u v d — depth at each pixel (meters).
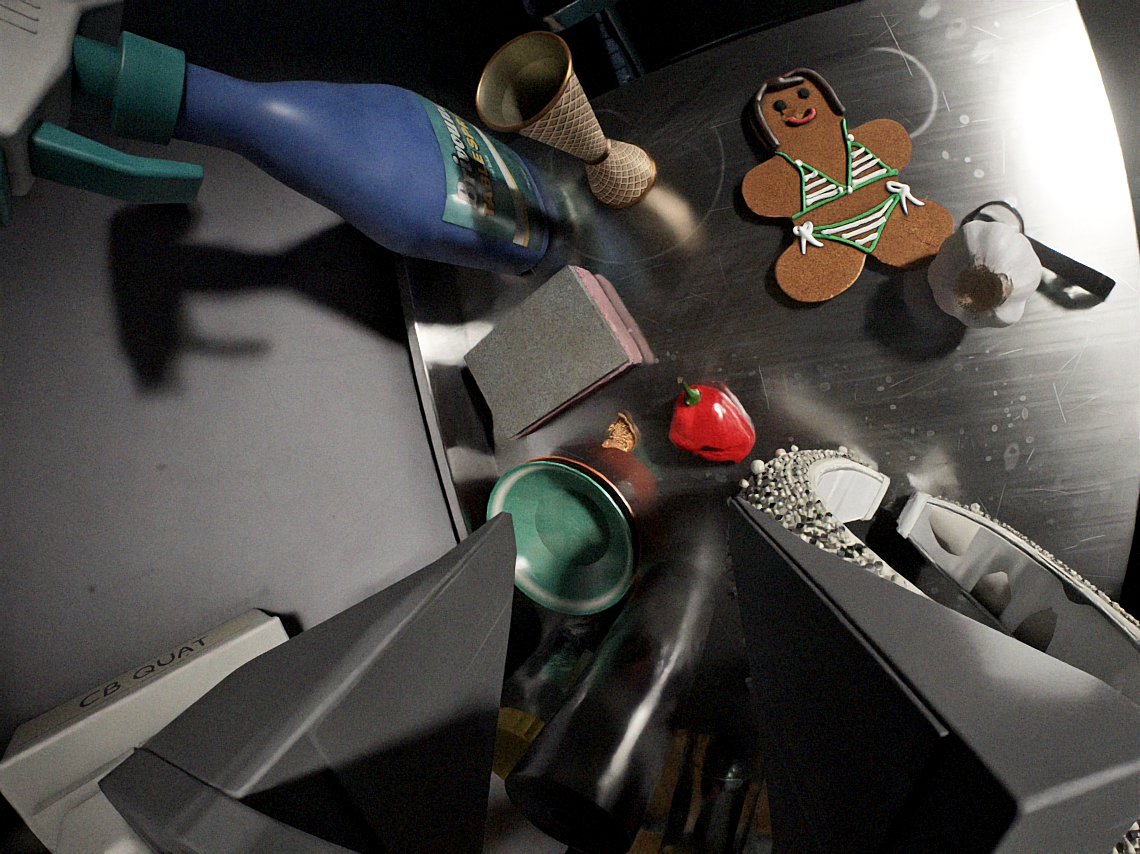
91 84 0.052
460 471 0.274
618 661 0.169
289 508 0.191
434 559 0.279
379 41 0.255
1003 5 0.088
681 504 0.245
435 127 0.155
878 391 0.176
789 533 0.066
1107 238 0.096
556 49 0.113
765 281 0.192
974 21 0.097
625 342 0.218
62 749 0.062
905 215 0.144
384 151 0.134
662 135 0.195
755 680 0.069
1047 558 0.108
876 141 0.140
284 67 0.182
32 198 0.081
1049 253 0.108
